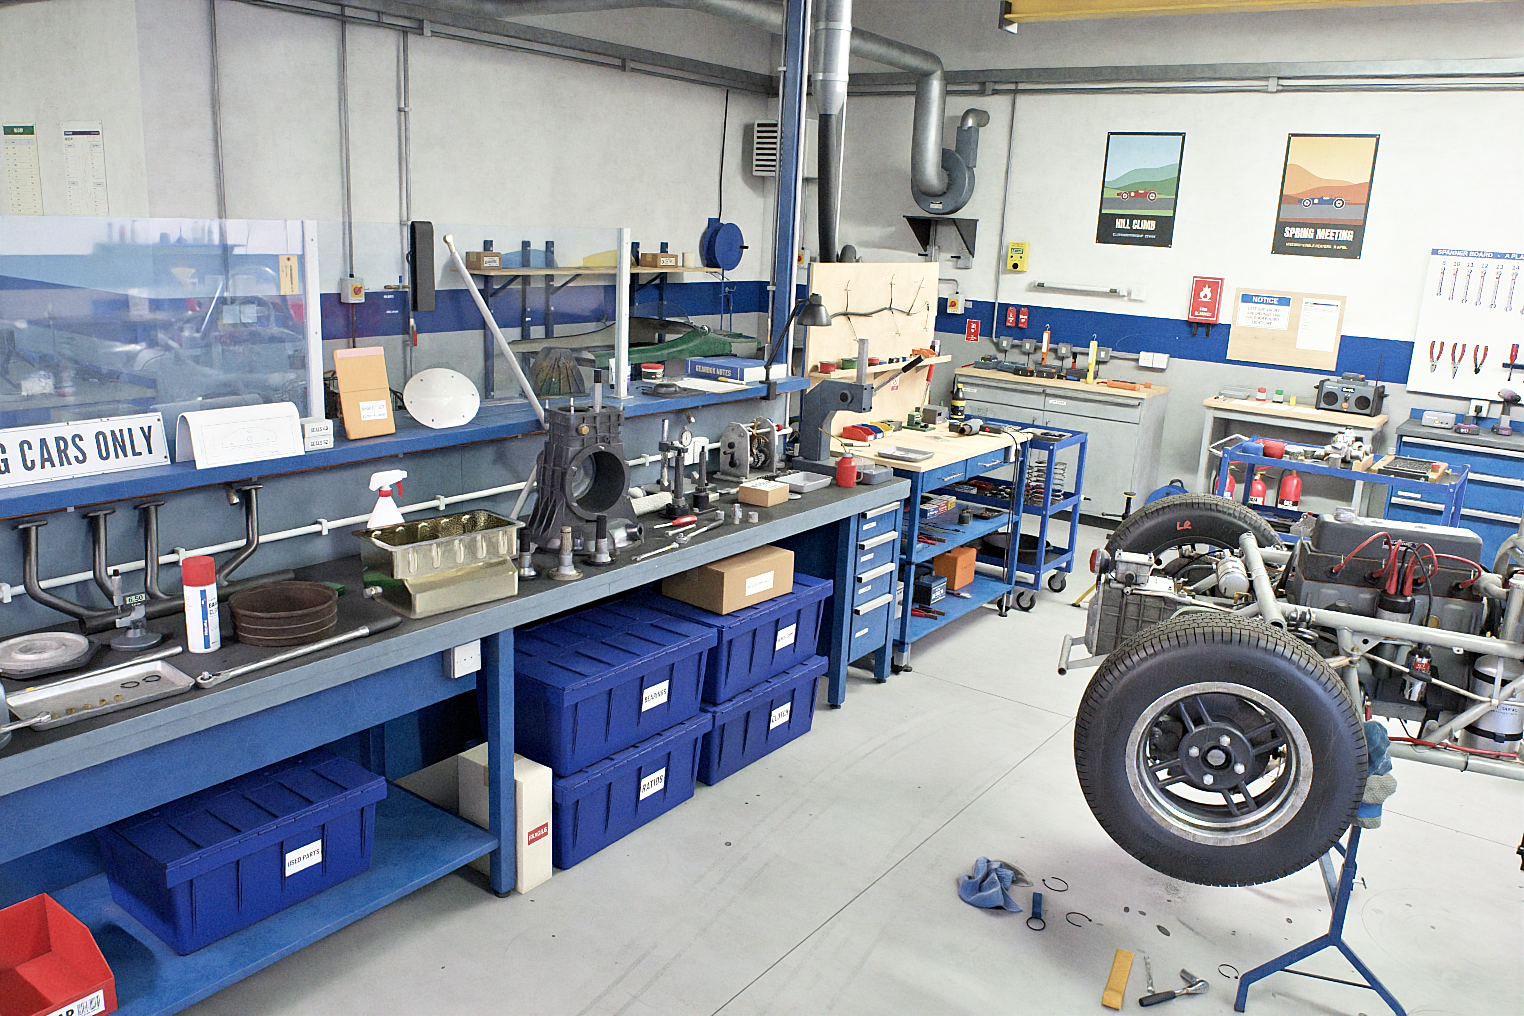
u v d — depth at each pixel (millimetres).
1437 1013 2889
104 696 2302
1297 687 2331
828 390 4573
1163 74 7088
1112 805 2503
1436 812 3930
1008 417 7706
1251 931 3205
